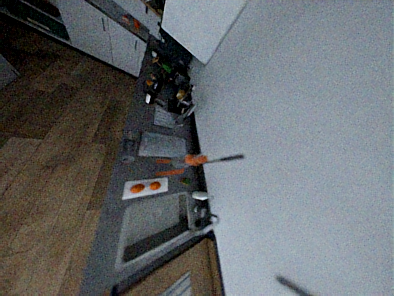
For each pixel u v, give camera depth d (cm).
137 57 169.6
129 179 58.4
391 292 22.7
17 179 79.6
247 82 64.2
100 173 110.7
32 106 102.4
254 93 58.9
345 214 28.9
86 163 107.5
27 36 127.1
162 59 150.2
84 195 96.7
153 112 92.5
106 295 80.3
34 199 80.2
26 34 127.4
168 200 79.7
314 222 33.3
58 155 98.2
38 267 69.7
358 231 26.9
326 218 31.4
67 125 112.0
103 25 130.0
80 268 78.8
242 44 73.1
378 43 28.8
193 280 55.3
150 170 67.7
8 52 109.7
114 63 174.3
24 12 118.5
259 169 50.1
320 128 35.4
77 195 94.2
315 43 40.0
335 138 32.4
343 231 28.7
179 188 74.5
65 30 139.1
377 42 28.9
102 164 115.1
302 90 41.1
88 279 37.0
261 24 62.3
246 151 57.4
